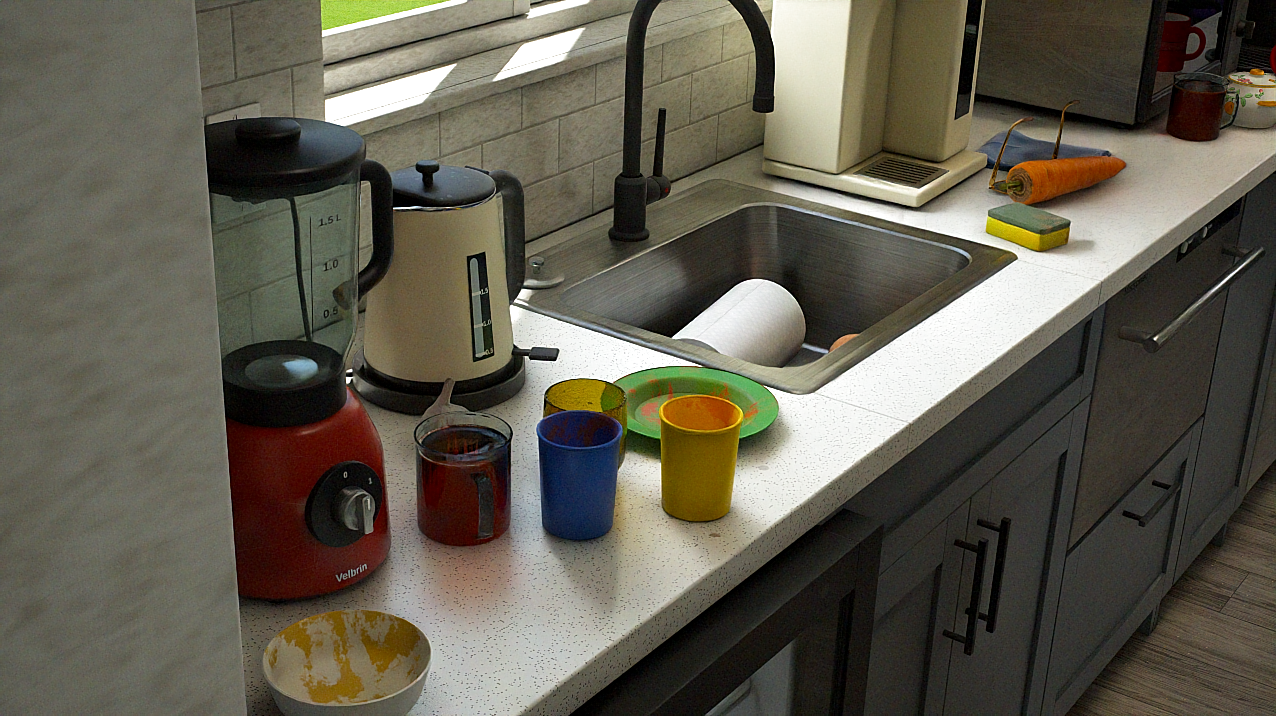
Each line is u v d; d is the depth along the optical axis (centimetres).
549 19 223.8
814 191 241.8
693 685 140.5
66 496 30.6
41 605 30.8
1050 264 218.1
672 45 234.3
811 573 155.9
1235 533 341.5
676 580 144.9
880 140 248.9
